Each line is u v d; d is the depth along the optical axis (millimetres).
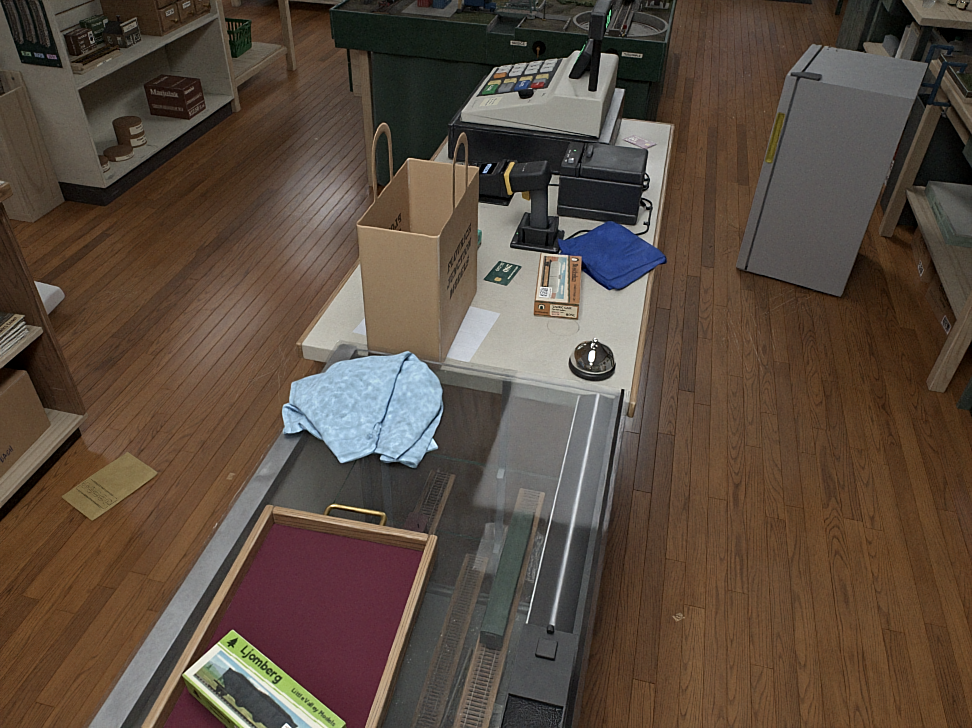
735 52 5941
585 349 1364
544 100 1936
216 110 4515
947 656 1985
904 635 2029
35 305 2173
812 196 3094
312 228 3623
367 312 1336
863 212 3029
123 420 2578
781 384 2824
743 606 2084
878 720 1848
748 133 4682
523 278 1626
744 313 3175
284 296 3176
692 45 6051
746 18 6713
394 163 3805
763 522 2314
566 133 1965
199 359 2841
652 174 2043
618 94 2207
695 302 3228
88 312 3050
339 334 1455
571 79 1997
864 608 2090
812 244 3199
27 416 2290
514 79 2108
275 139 4411
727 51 5956
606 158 1787
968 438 2627
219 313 3070
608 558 2195
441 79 3529
